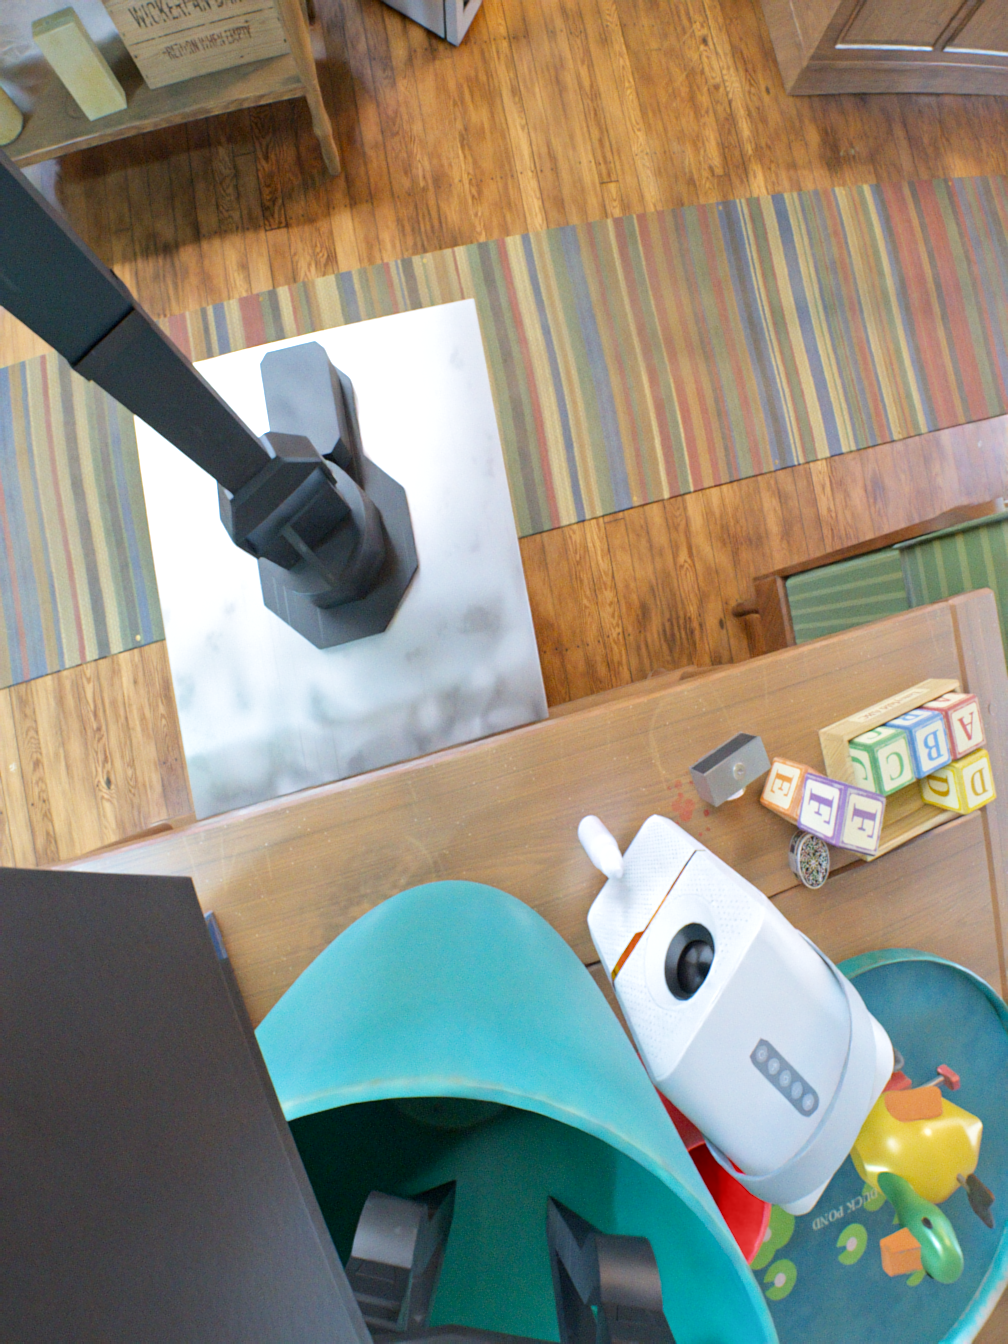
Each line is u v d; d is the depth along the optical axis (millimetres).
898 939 391
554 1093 127
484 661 510
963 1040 391
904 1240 272
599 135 1188
